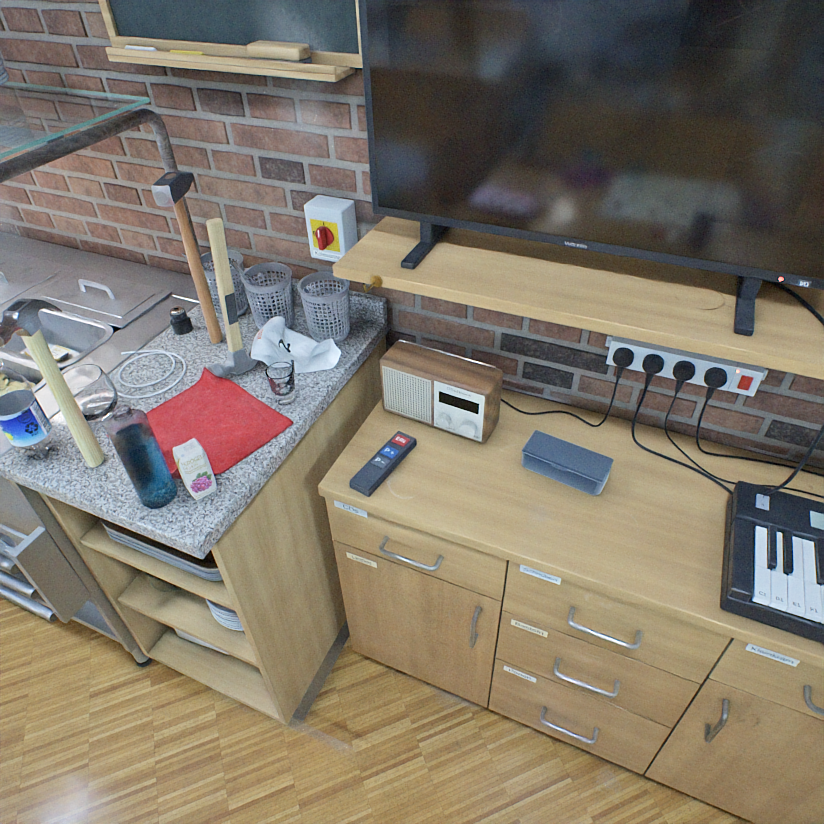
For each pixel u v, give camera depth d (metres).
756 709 1.090
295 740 1.576
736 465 1.220
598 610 1.101
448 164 0.955
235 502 1.024
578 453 1.186
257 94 1.213
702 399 1.228
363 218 1.288
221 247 1.118
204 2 1.125
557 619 1.173
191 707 1.645
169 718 1.624
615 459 1.239
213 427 1.160
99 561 1.387
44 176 1.619
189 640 1.654
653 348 1.158
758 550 0.995
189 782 1.508
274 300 1.381
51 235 1.765
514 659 1.336
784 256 0.838
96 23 1.263
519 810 1.447
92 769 1.535
